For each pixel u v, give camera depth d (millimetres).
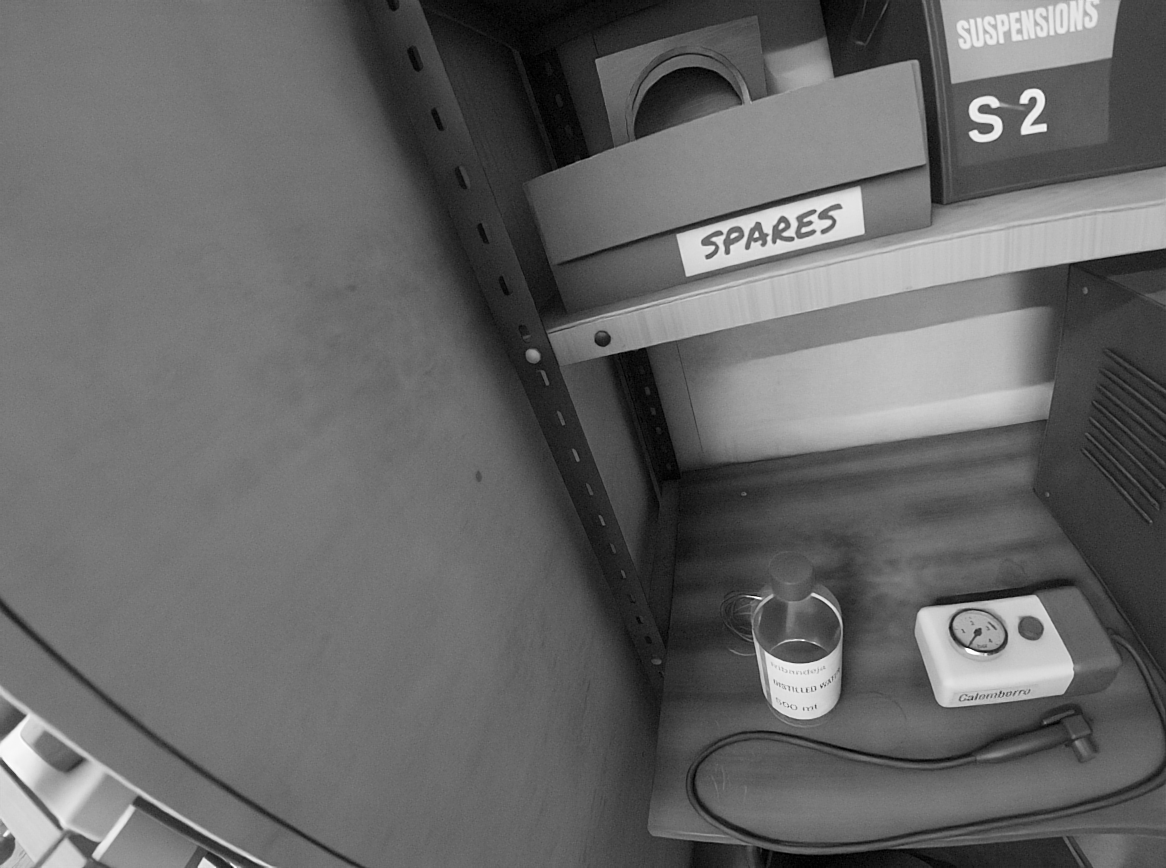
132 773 112
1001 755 290
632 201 293
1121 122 231
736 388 694
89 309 124
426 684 242
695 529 650
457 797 245
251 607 163
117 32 128
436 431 288
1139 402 288
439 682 252
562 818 348
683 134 267
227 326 171
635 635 516
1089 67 221
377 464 238
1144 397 282
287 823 155
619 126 408
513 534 355
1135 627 304
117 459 129
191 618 142
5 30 99
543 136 563
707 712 428
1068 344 374
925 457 607
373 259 256
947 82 253
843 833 304
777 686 363
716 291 294
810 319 612
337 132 238
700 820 349
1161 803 224
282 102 204
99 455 124
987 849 455
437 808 229
